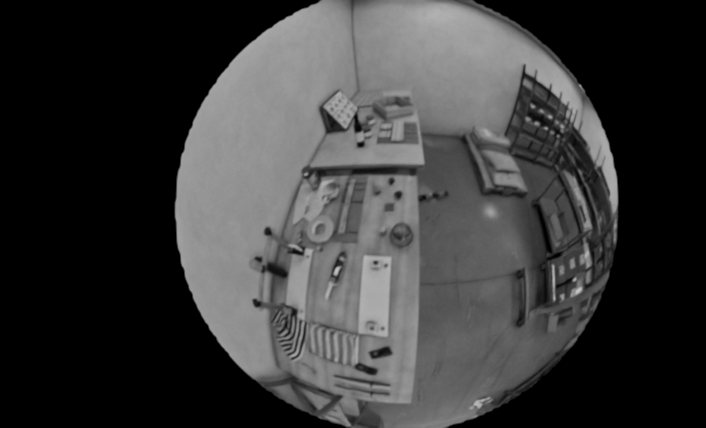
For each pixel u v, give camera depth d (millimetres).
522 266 1402
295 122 772
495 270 1424
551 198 1905
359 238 754
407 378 391
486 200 1880
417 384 800
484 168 1978
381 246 734
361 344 495
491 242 1592
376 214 819
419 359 994
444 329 1158
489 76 1436
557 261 1104
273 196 686
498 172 1809
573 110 897
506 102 1741
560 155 2033
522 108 1650
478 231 1668
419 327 1188
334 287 631
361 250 724
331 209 838
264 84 361
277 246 712
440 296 1339
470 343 1035
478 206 1835
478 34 778
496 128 2252
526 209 1800
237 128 322
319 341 458
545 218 1483
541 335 796
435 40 1104
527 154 2275
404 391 337
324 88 999
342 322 547
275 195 703
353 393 308
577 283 606
